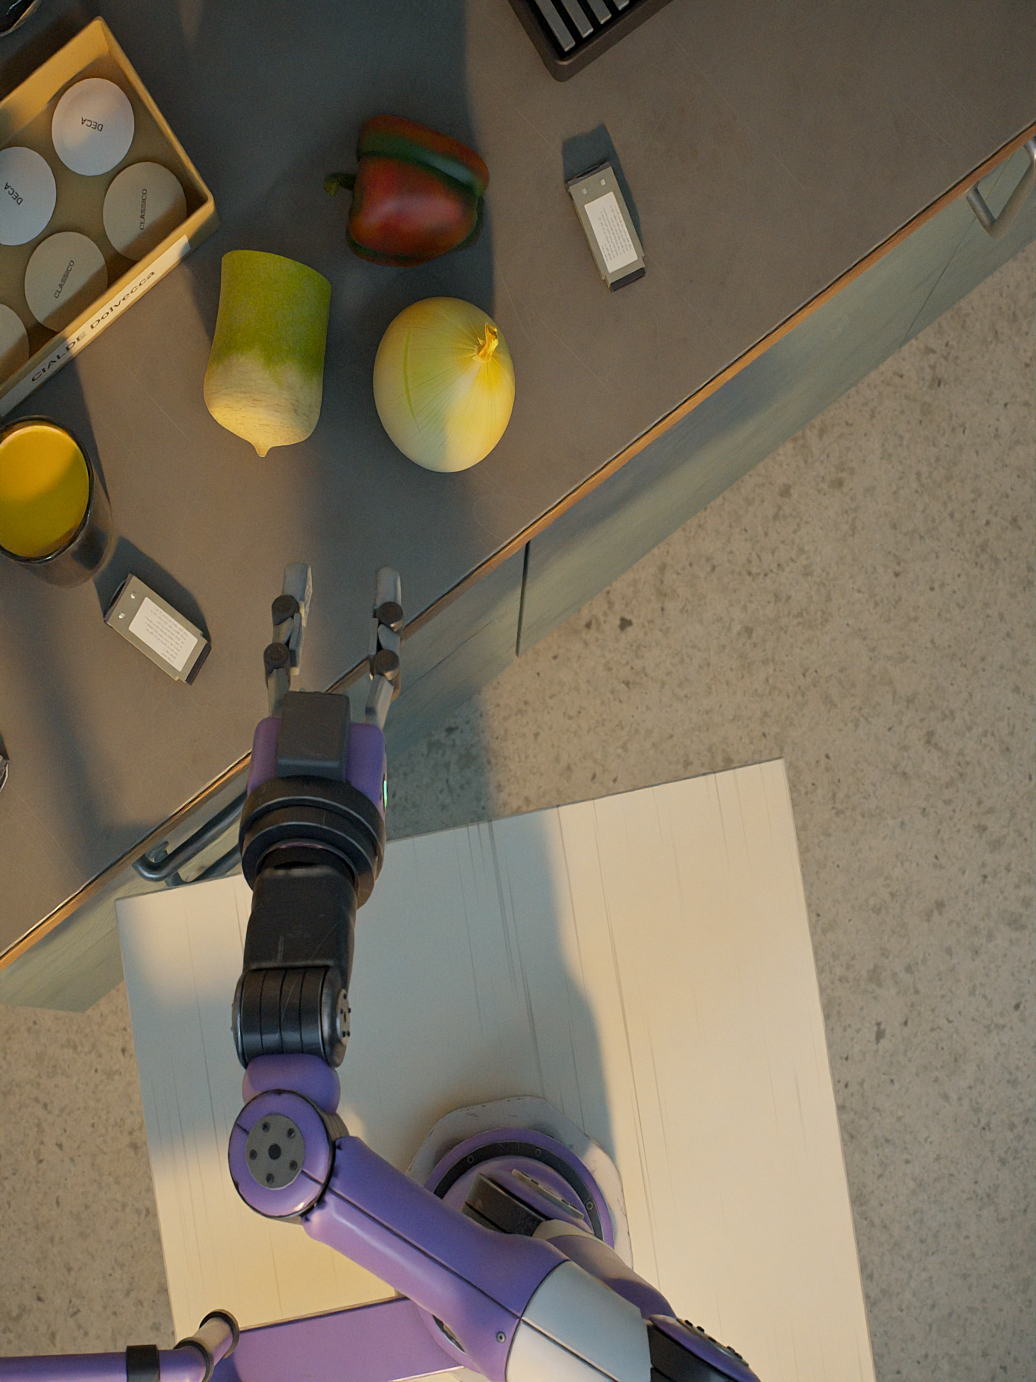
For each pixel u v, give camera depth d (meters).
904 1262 2.419
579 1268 1.090
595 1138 1.516
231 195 1.588
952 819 2.463
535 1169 1.355
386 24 1.601
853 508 2.491
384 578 1.251
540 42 1.570
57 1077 2.421
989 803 2.465
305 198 1.589
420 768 2.458
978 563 2.488
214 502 1.568
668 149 1.596
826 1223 1.513
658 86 1.600
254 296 1.515
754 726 2.468
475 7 1.603
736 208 1.593
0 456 1.465
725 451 2.147
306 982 1.108
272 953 1.133
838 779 2.464
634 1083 1.520
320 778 1.152
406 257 1.550
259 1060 1.107
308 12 1.601
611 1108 1.518
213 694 1.556
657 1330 1.074
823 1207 1.514
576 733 2.464
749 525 2.487
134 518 1.566
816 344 1.986
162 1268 2.405
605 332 1.584
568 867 1.532
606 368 1.581
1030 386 2.507
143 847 1.553
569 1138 1.470
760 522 2.488
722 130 1.598
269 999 1.107
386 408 1.511
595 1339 1.065
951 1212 2.425
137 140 1.587
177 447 1.571
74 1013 2.428
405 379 1.498
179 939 1.523
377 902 1.527
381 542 1.568
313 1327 1.414
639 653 2.473
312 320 1.526
